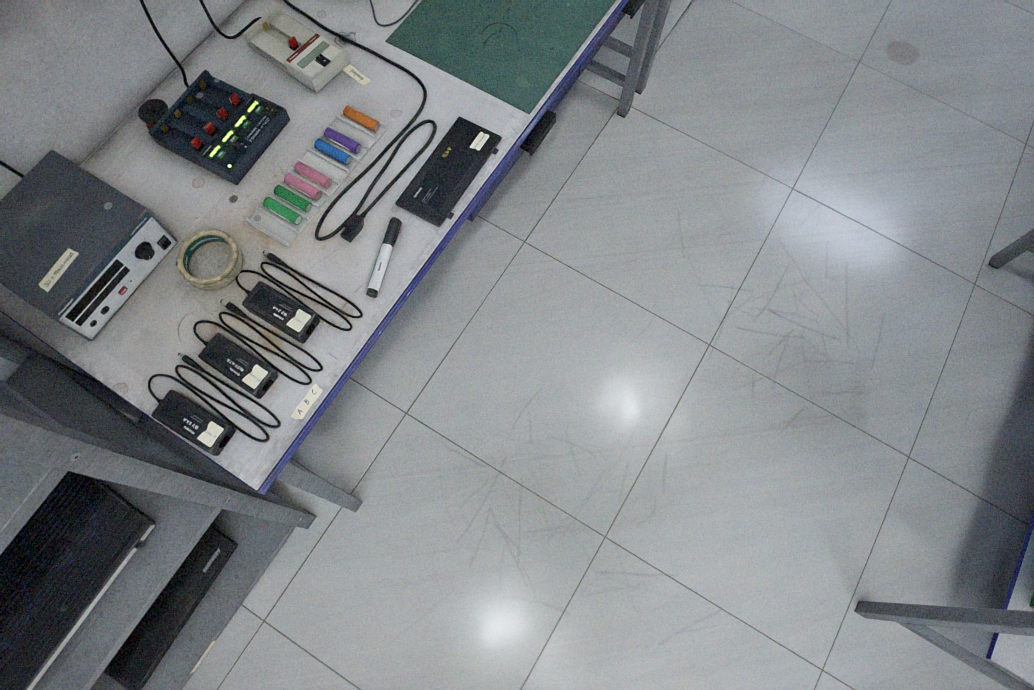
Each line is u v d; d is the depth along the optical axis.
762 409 1.736
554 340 1.789
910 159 2.025
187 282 0.994
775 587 1.584
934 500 1.664
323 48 1.112
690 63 2.129
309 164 1.067
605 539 1.613
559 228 1.907
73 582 1.016
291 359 0.954
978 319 1.843
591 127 2.031
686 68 2.122
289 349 0.962
